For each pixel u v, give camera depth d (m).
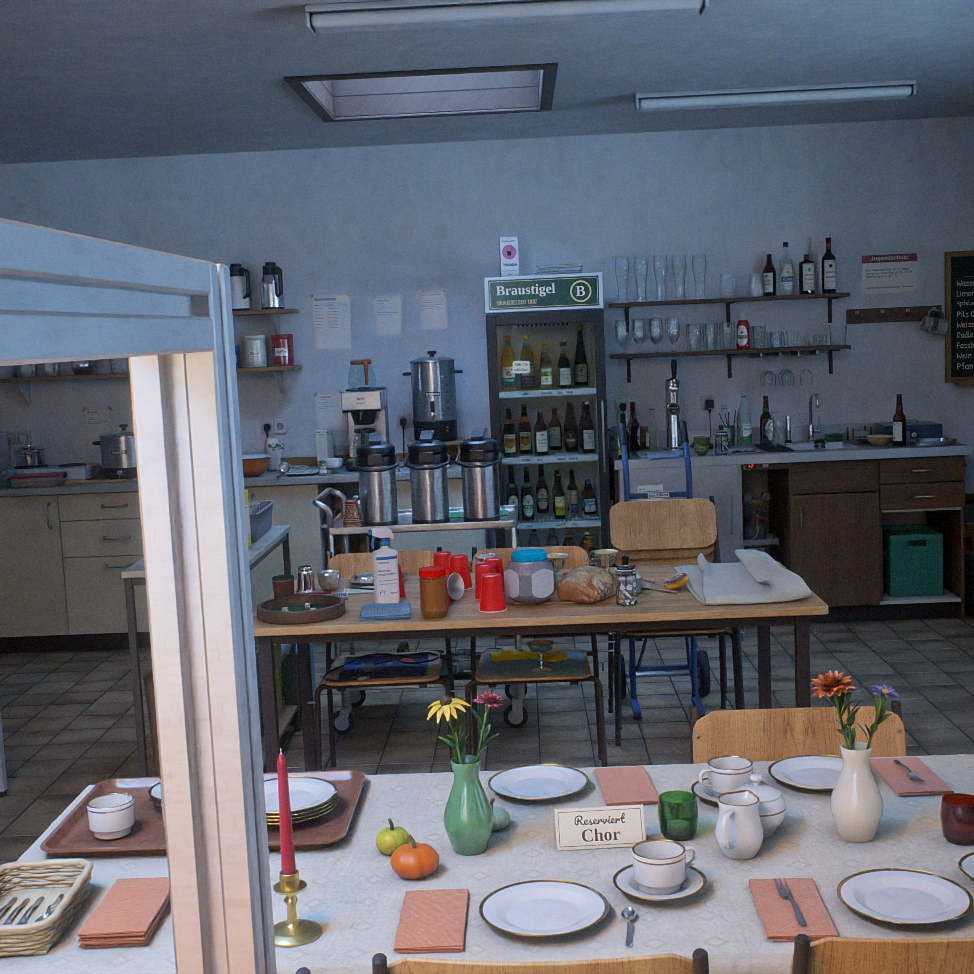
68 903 1.986
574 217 7.310
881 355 7.359
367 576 4.779
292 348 7.291
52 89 5.314
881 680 5.858
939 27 4.903
